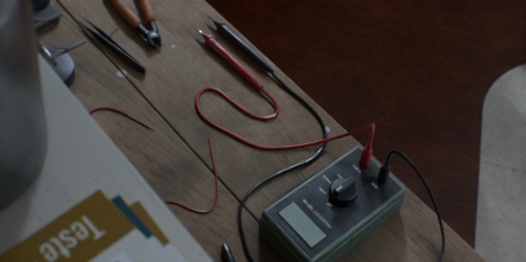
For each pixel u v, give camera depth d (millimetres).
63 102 402
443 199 1314
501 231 1810
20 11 308
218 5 1160
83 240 332
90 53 874
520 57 1091
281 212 715
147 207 363
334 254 709
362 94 1207
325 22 1135
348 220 717
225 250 708
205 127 818
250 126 826
